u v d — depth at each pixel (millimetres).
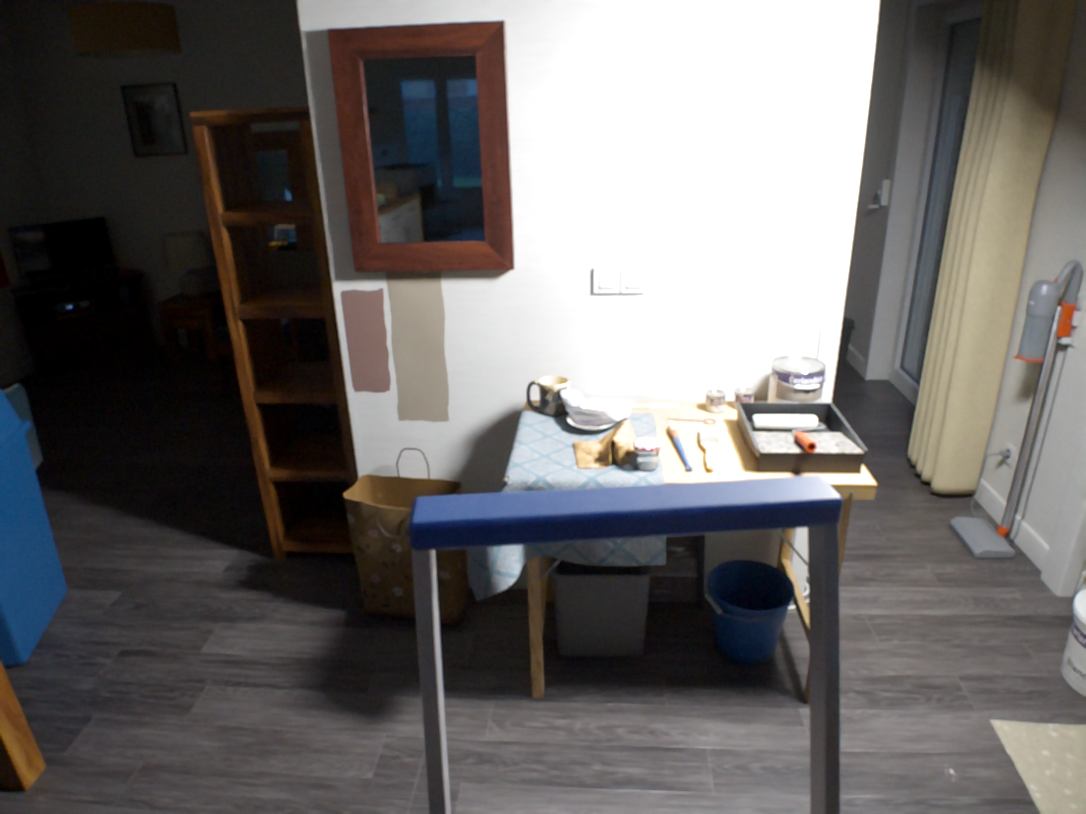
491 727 2106
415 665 2352
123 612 2624
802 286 2219
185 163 5161
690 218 2167
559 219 2197
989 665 2263
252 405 2663
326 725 2123
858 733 2040
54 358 5119
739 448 2034
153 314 5634
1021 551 2832
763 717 2110
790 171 2093
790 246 2176
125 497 3432
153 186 5242
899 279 4379
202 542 3056
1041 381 2616
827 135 2048
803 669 2285
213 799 1886
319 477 2762
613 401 2371
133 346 5452
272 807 1864
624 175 2133
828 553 749
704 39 1977
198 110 5012
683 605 2572
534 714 2149
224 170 2423
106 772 1964
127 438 4071
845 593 2633
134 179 5231
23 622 2366
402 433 2516
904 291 4334
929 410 3263
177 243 5015
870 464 3558
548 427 2196
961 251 2930
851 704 2142
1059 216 2618
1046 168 2692
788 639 2417
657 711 2146
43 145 5178
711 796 1869
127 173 5218
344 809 1858
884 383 4564
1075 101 2504
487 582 1920
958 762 1929
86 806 1861
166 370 5155
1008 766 1907
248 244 2603
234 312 2527
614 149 2107
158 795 1896
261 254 2706
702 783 1907
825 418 2166
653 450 1884
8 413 2406
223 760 2005
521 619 2555
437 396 2452
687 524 730
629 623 2305
